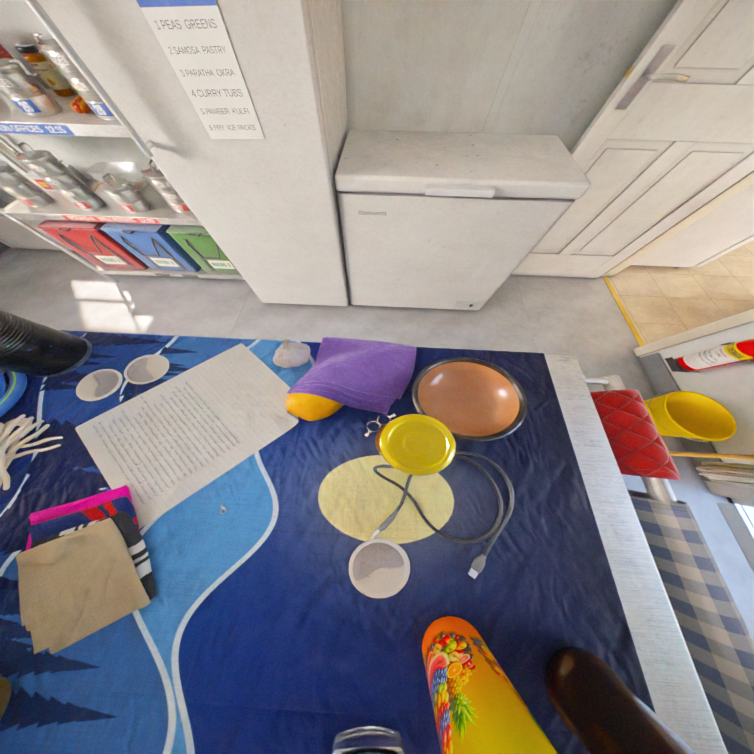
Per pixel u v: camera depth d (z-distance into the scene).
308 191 0.817
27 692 0.212
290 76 0.556
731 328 1.052
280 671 0.220
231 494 0.287
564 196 0.801
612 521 0.278
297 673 0.219
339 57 0.760
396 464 0.195
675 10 0.669
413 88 0.904
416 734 0.203
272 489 0.290
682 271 1.766
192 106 0.617
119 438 0.317
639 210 1.222
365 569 0.250
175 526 0.272
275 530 0.271
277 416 0.333
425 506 0.283
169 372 0.365
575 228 1.341
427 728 0.205
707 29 0.694
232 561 0.257
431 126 1.010
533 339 1.463
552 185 0.770
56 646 0.224
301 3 0.462
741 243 1.519
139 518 0.275
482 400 0.319
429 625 0.235
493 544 0.266
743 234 1.458
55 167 0.989
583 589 0.248
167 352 0.382
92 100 0.755
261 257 1.137
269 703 0.210
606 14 0.729
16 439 0.305
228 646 0.227
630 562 0.260
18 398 0.329
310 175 0.766
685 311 1.580
